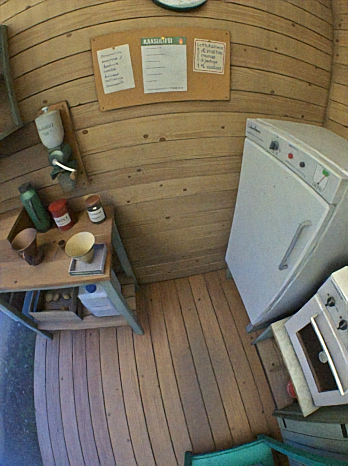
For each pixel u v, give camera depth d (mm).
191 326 1278
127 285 1293
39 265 702
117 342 1205
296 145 493
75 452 536
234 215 1099
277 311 962
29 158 690
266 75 634
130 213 1043
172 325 1289
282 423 587
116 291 798
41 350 1077
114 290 777
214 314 1333
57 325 1052
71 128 652
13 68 385
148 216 1082
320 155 450
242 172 896
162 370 1054
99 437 667
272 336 1094
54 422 678
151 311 1372
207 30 469
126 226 1099
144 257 1313
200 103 711
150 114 711
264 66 601
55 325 1050
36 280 646
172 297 1452
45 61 428
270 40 503
